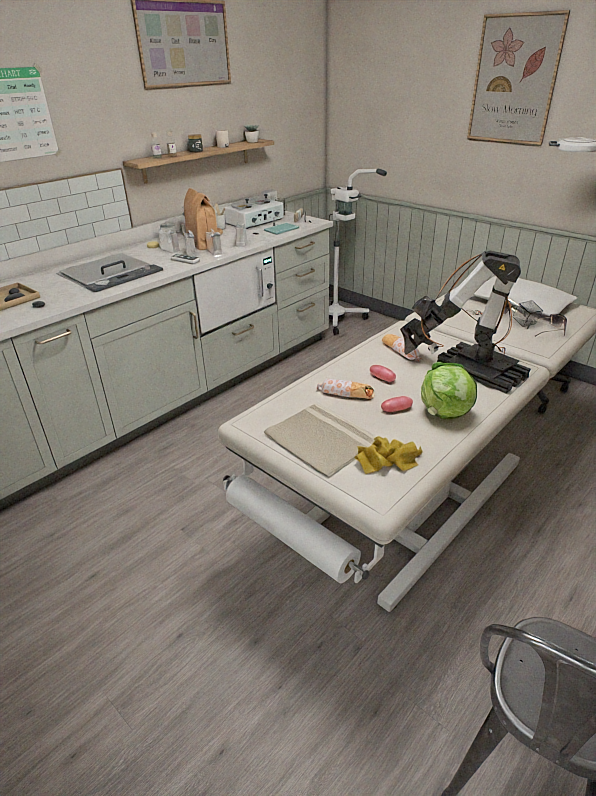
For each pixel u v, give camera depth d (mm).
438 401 1740
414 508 1509
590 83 2689
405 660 1852
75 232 2785
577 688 1039
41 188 2586
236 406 3178
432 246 3669
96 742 1650
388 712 1709
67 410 2484
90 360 2475
